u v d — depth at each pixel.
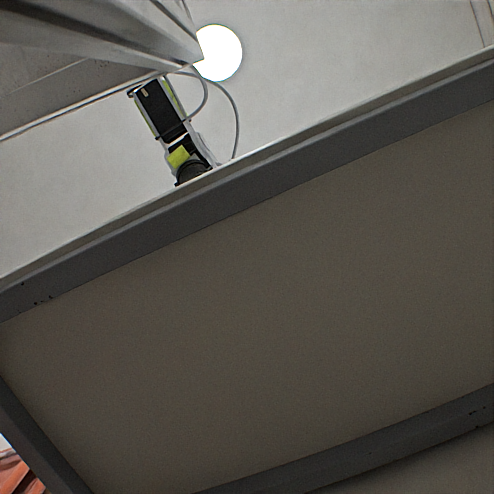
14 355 0.660
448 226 0.582
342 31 2.258
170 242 0.552
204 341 0.646
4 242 2.684
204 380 0.669
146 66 0.337
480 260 0.599
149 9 0.201
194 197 0.533
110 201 2.591
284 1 2.211
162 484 0.748
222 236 0.591
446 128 0.538
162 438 0.711
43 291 0.577
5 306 0.586
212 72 2.287
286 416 0.692
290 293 0.618
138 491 0.756
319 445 0.713
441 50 2.277
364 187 0.566
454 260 0.599
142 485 0.750
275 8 2.224
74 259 0.561
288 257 0.600
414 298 0.619
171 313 0.631
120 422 0.701
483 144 0.544
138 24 0.186
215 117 2.424
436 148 0.547
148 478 0.744
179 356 0.655
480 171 0.556
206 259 0.602
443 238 0.588
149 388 0.676
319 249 0.596
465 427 0.652
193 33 0.417
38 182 2.553
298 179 0.524
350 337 0.641
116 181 2.550
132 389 0.677
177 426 0.701
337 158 0.515
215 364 0.659
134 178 2.543
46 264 0.600
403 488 0.647
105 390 0.679
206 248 0.597
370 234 0.588
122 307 0.628
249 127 2.441
